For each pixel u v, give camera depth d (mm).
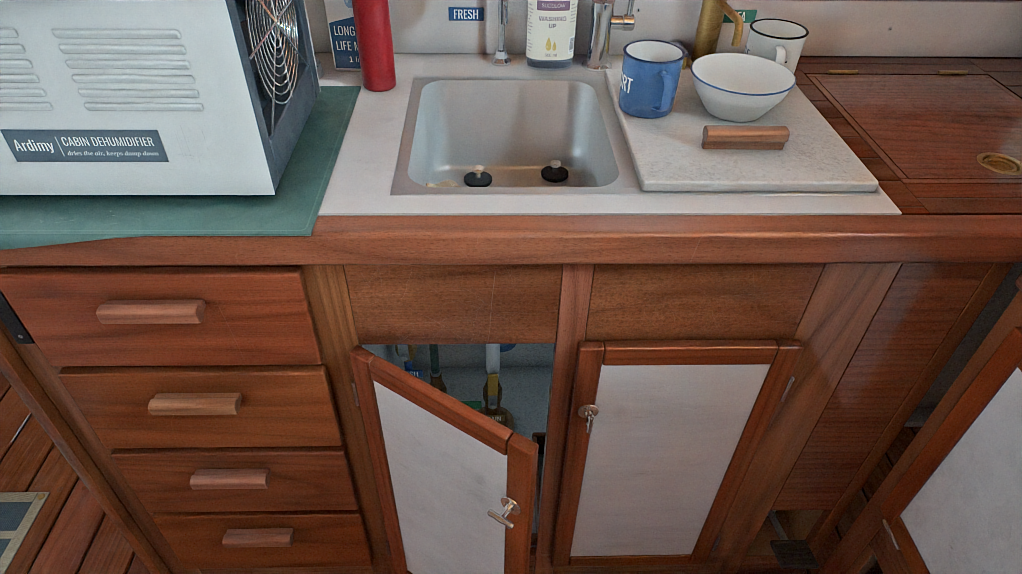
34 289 819
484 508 949
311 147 915
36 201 803
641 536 1280
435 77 1106
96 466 1107
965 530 932
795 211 820
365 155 908
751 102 911
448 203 821
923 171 900
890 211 824
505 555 986
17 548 1460
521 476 825
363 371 912
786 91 915
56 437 1020
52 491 1572
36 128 733
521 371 1737
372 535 1282
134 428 1009
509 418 1596
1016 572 842
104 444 1034
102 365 914
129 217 781
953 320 926
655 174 848
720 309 900
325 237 771
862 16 1160
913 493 1039
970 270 864
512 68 1143
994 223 806
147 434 1020
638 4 1137
